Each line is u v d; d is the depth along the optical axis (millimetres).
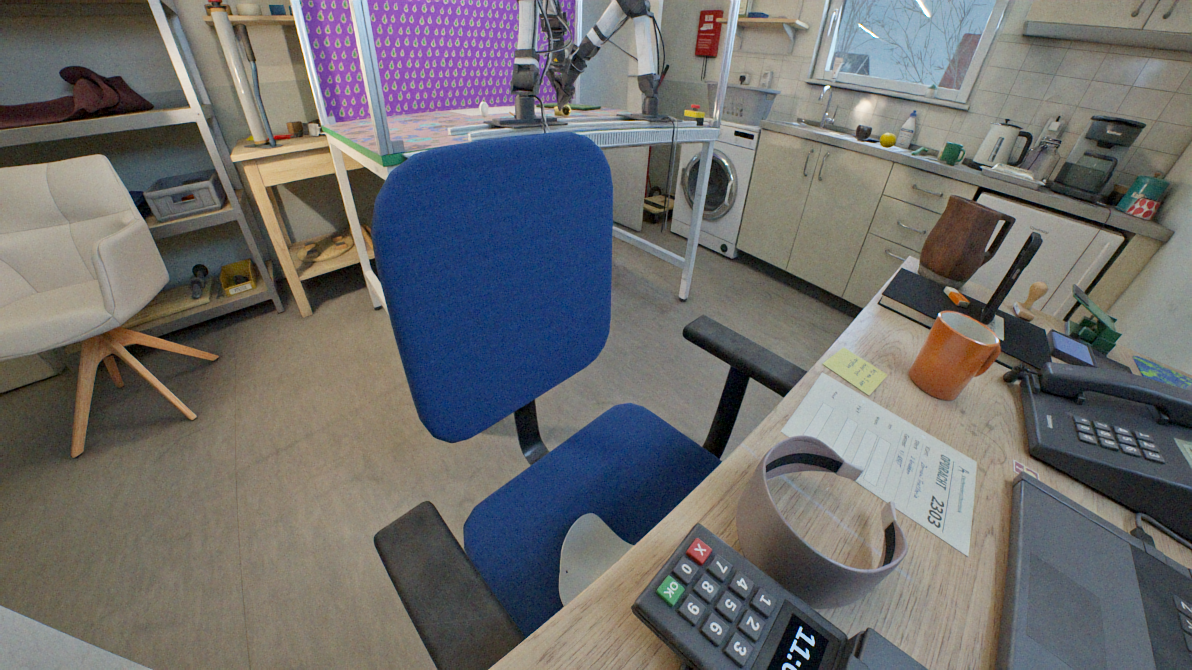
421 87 1604
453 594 322
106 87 1153
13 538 822
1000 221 1401
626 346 1786
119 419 1210
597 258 627
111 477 1021
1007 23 1447
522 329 562
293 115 1832
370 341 1709
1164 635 211
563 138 492
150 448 1128
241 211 1543
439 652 284
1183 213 1000
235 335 1685
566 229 546
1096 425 364
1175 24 957
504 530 570
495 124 1050
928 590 265
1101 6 1074
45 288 1038
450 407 527
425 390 490
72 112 1047
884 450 381
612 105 2626
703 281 2362
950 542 296
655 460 688
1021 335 568
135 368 1134
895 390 464
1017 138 1572
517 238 490
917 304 623
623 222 3012
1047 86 1420
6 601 706
